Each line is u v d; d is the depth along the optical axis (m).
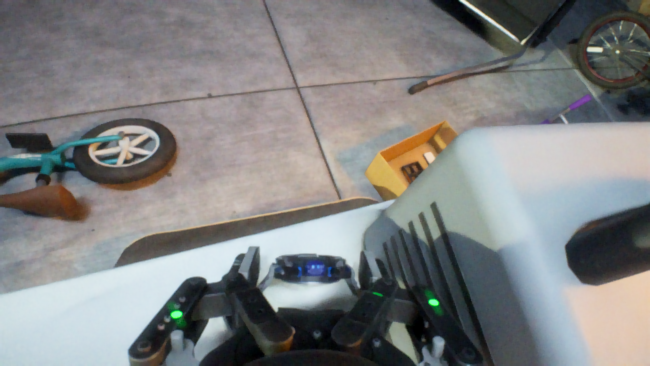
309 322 0.139
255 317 0.131
